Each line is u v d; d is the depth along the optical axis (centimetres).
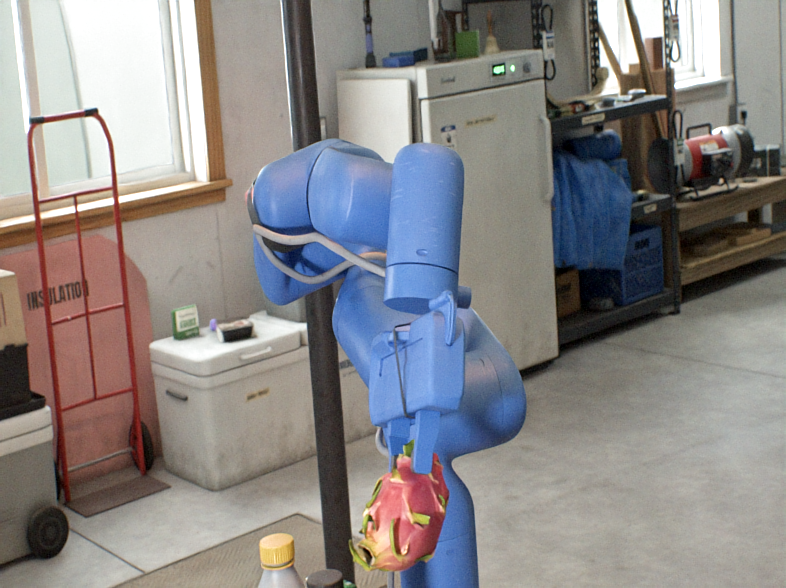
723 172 717.5
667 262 705.9
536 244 599.0
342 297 169.6
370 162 139.3
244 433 513.3
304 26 305.9
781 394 548.4
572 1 703.8
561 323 647.3
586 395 574.3
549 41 606.1
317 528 460.7
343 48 611.4
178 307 566.6
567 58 704.6
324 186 140.3
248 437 514.7
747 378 573.4
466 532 154.4
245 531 467.8
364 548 126.6
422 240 131.1
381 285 170.9
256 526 471.2
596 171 644.6
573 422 542.3
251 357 506.9
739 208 726.2
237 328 518.9
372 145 579.2
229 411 508.0
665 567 405.1
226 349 509.2
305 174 161.9
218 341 522.5
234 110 576.9
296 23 305.4
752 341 626.1
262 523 473.3
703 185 711.5
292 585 145.1
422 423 126.7
